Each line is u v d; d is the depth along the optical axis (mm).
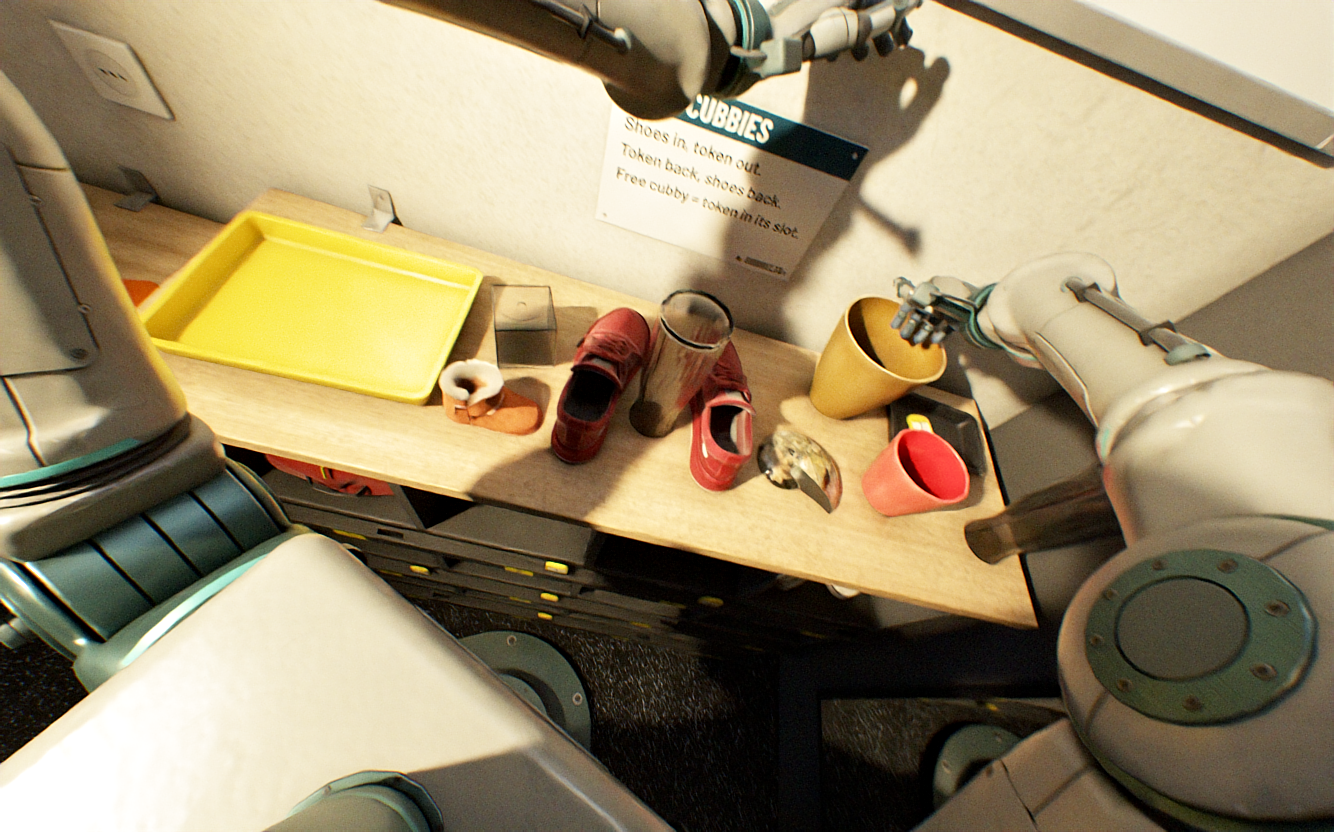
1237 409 169
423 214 698
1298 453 151
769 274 688
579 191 629
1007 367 777
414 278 651
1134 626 139
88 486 203
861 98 492
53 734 169
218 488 256
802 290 709
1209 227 547
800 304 732
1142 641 135
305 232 614
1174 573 138
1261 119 440
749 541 580
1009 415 877
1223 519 141
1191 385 189
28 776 161
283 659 195
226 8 511
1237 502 152
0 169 161
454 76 533
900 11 360
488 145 595
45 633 215
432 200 675
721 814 1258
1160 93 452
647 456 605
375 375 562
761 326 784
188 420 245
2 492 189
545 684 1268
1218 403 173
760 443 658
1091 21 402
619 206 632
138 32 545
